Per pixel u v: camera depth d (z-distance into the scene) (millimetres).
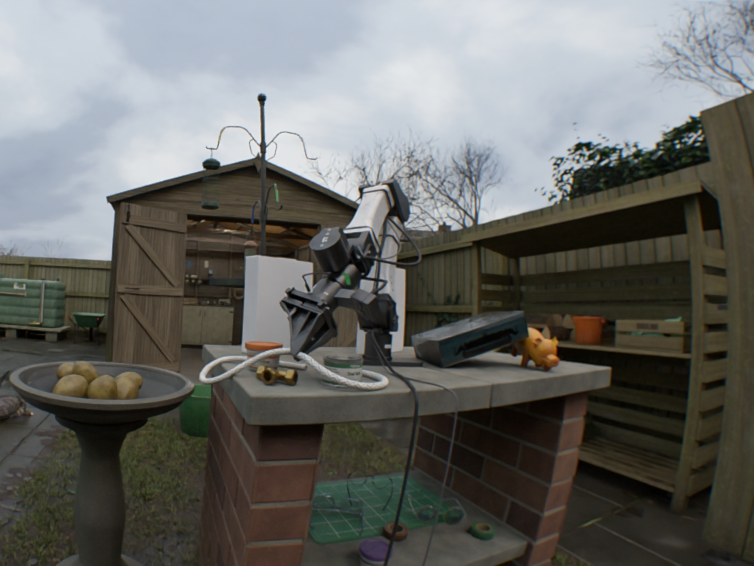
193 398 2379
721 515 450
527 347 588
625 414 1259
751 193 469
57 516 1302
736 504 420
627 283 1434
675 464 855
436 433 948
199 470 1843
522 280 2267
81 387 829
